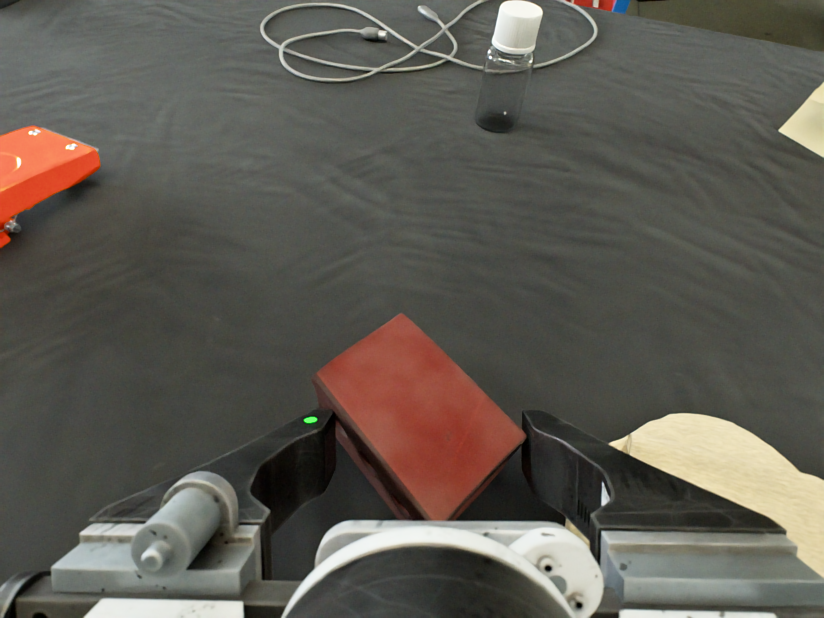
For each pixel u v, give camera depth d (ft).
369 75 1.355
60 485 0.616
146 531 0.270
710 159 1.211
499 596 0.195
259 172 1.057
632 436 0.673
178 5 1.602
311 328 0.798
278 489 0.448
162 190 0.997
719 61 1.601
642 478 0.387
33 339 0.750
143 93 1.234
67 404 0.686
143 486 0.622
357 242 0.936
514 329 0.825
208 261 0.879
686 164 1.189
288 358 0.759
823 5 8.933
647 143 1.240
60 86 1.230
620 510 0.337
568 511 0.461
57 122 1.127
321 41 1.499
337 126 1.195
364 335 0.796
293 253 0.906
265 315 0.809
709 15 8.193
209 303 0.818
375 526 0.258
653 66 1.542
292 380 0.734
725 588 0.275
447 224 0.987
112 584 0.289
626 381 0.773
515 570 0.219
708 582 0.275
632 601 0.278
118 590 0.289
